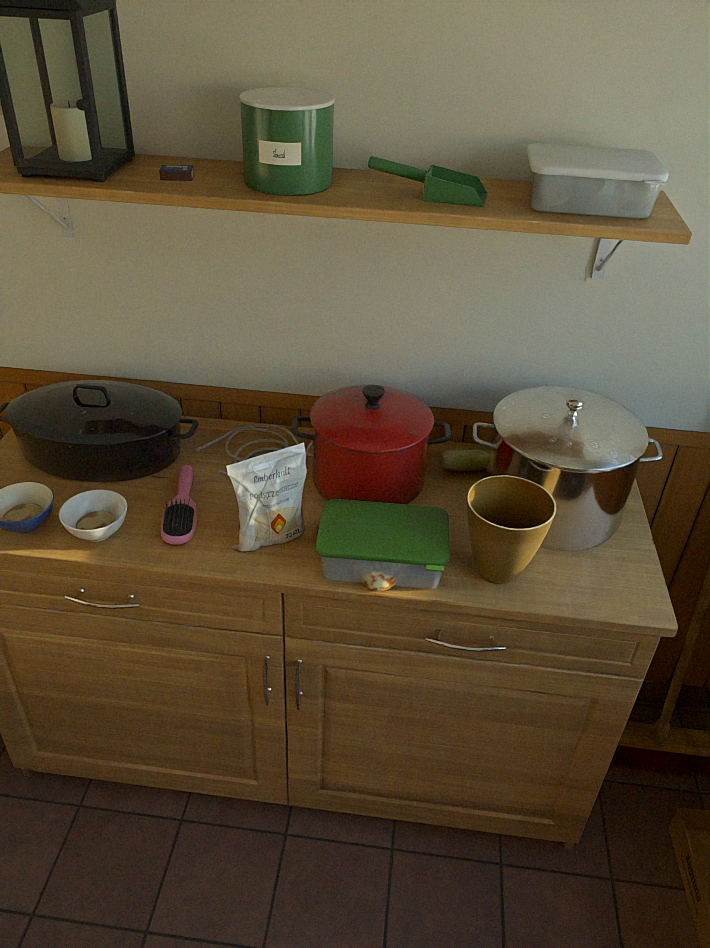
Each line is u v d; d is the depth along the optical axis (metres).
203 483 1.576
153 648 1.531
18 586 1.465
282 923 1.659
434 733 1.575
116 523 1.390
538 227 1.216
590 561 1.428
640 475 1.730
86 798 1.871
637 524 1.518
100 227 1.541
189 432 1.570
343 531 1.351
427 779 1.672
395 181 1.355
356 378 1.672
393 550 1.316
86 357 1.724
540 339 1.567
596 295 1.499
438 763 1.633
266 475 1.347
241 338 1.649
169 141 1.427
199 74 1.353
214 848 1.784
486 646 1.367
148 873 1.734
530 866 1.776
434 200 1.269
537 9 1.236
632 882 1.756
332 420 1.475
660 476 1.725
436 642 1.372
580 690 1.444
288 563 1.396
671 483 1.732
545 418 1.412
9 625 1.536
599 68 1.274
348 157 1.405
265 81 1.347
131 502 1.519
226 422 1.760
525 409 1.444
